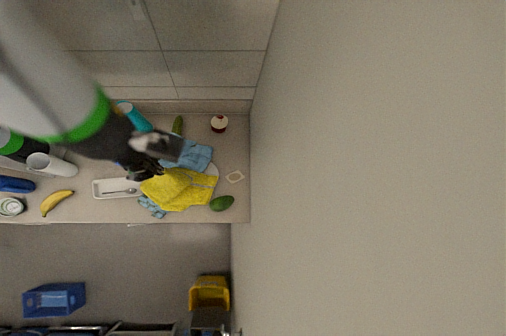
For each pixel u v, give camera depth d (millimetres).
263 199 386
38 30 97
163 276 1436
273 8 289
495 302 59
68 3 282
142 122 508
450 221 71
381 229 102
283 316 262
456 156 69
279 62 280
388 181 98
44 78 103
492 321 60
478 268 63
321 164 163
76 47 357
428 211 79
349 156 127
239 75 428
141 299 1429
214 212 557
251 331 537
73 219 556
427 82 79
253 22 310
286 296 250
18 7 88
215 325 950
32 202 559
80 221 556
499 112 59
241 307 800
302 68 201
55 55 105
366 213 112
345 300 131
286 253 250
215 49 361
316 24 171
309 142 185
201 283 1112
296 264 217
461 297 68
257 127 450
